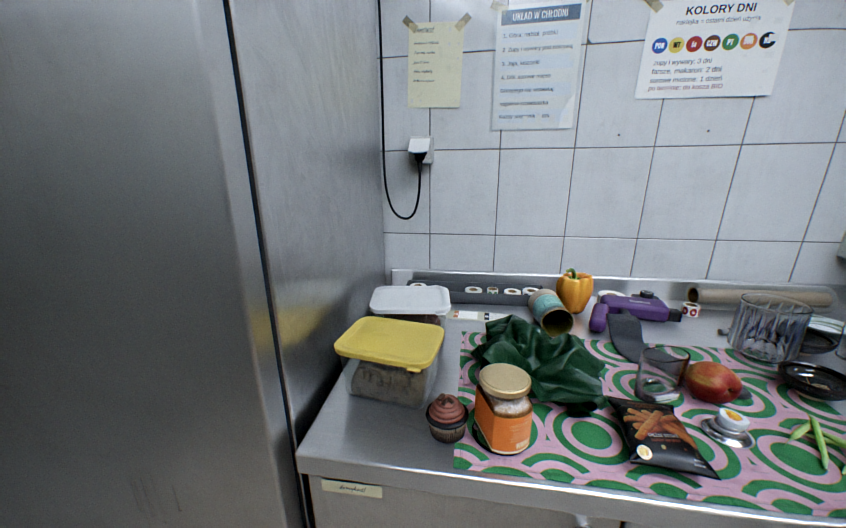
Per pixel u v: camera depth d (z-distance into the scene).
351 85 0.760
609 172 0.966
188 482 0.551
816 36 0.805
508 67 0.928
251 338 0.442
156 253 0.426
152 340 0.471
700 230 0.971
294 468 0.583
